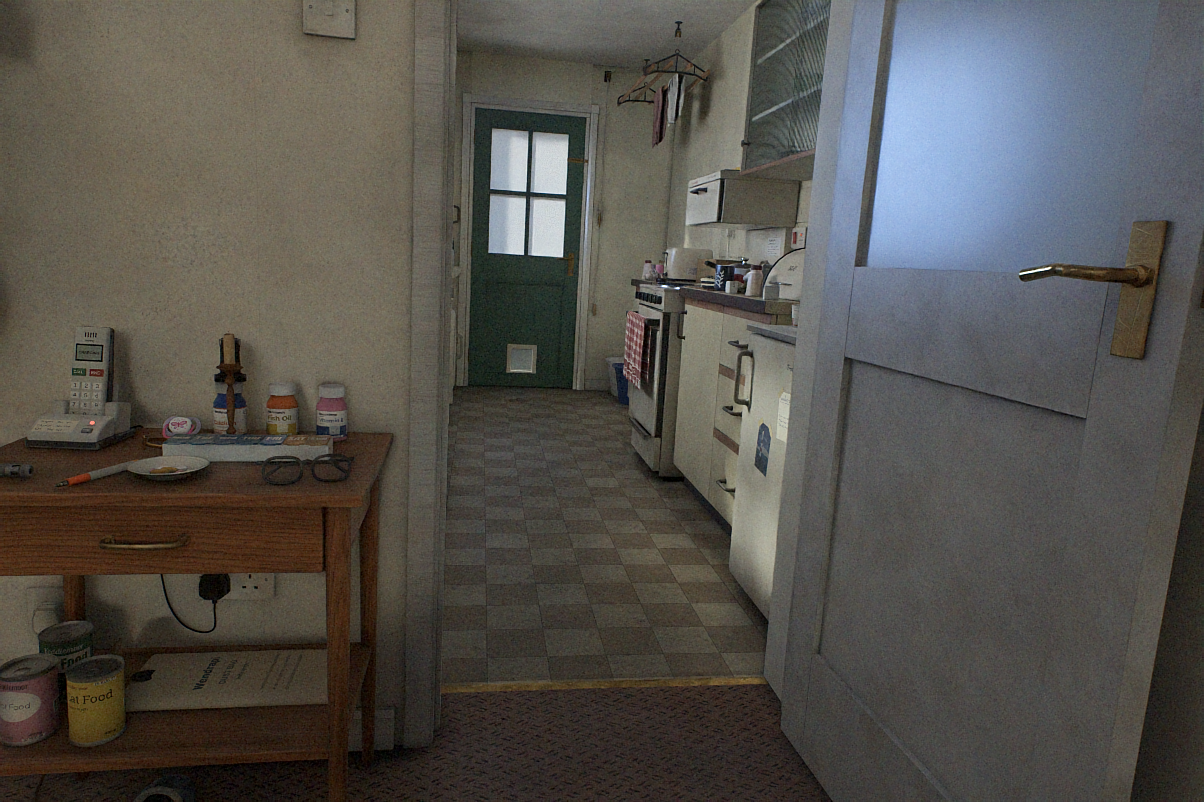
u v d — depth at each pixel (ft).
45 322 4.589
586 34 16.517
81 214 4.519
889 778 4.415
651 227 19.857
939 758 4.063
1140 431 2.902
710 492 10.070
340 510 3.735
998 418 3.683
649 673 6.470
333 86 4.596
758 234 12.861
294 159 4.633
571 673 6.398
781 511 6.273
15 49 4.333
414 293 4.824
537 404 17.915
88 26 4.364
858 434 4.880
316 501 3.637
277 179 4.638
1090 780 3.096
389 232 4.783
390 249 4.801
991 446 3.725
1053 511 3.352
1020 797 3.515
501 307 19.689
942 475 4.074
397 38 4.603
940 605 4.072
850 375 4.989
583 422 16.236
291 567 3.759
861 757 4.699
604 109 19.183
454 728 5.589
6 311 4.550
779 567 6.281
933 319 4.102
